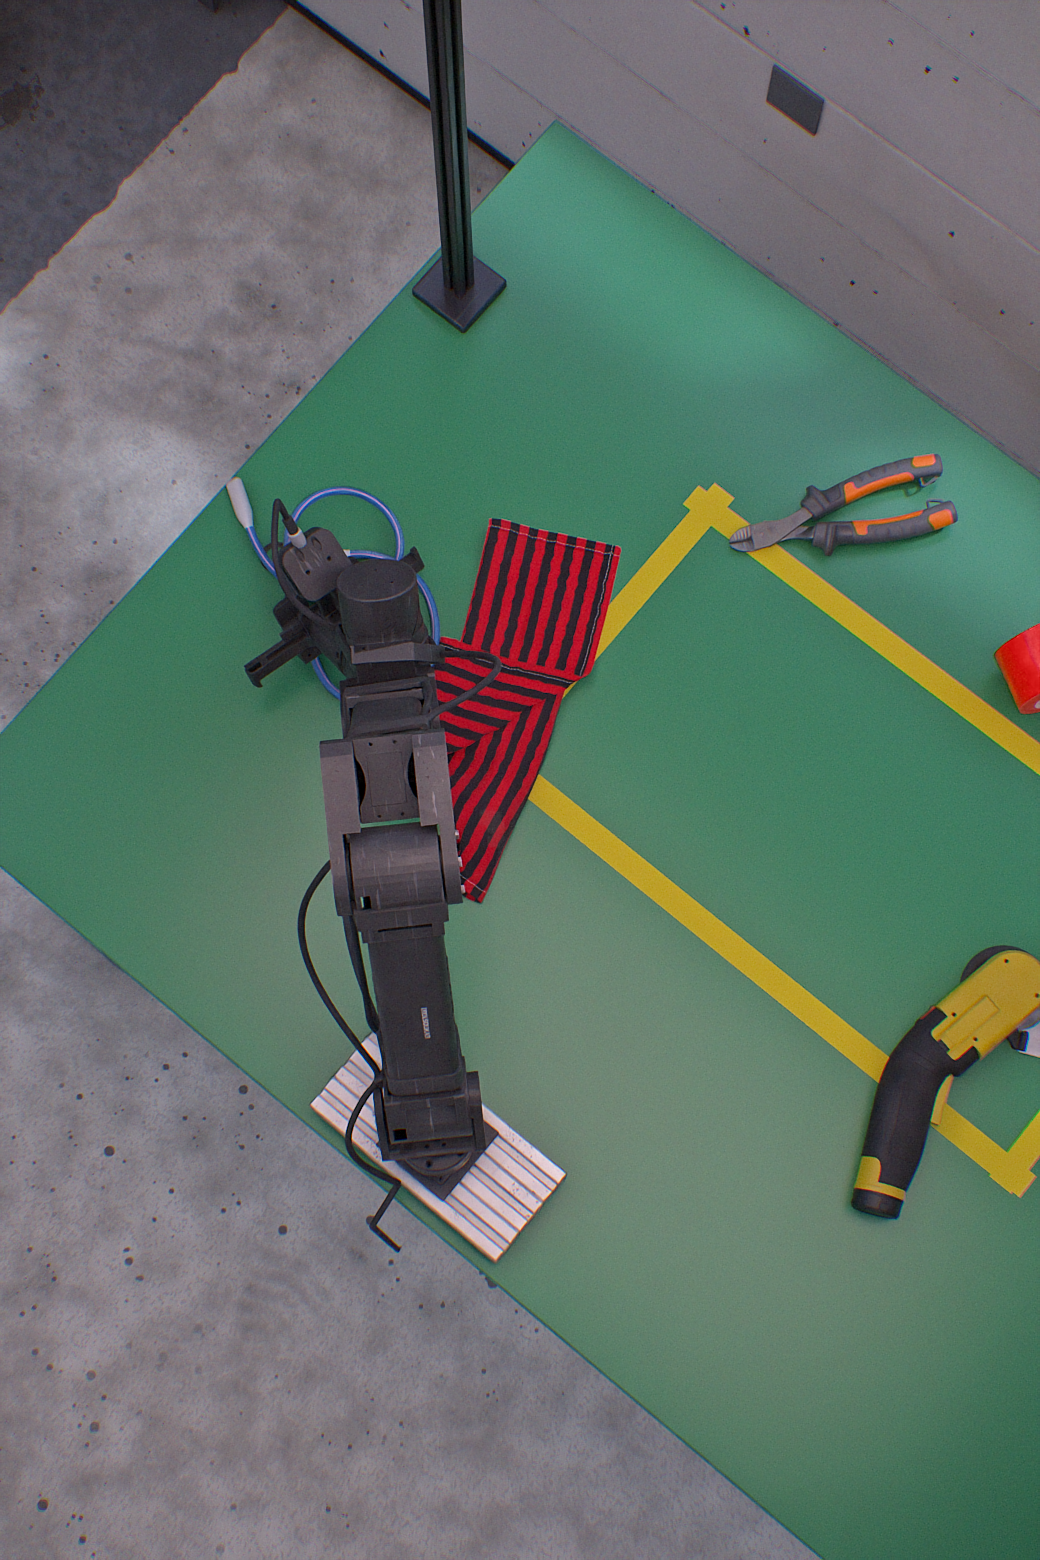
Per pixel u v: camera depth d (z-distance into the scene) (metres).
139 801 2.035
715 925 2.007
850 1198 1.955
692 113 2.528
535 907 2.012
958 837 2.024
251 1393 2.634
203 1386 2.636
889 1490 1.901
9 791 2.038
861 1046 1.983
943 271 2.434
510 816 2.010
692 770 2.039
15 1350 2.646
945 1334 1.929
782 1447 1.910
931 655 2.061
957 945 2.002
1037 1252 1.944
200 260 2.947
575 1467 2.613
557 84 2.693
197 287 2.939
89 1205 2.682
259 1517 2.603
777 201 2.558
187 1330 2.650
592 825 2.028
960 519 2.089
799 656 2.061
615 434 2.110
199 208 2.963
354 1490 2.609
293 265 2.945
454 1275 2.662
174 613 2.074
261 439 2.892
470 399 2.118
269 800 2.035
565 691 2.055
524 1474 2.612
